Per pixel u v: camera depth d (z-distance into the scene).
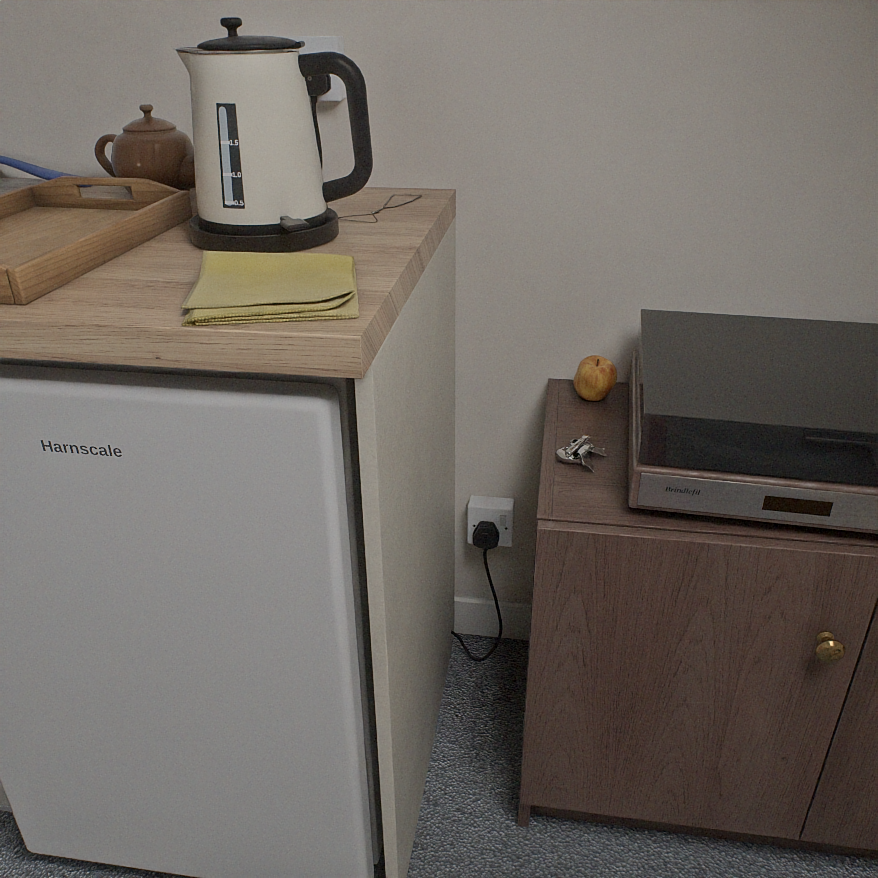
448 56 1.158
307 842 1.081
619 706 1.098
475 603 1.623
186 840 1.122
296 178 0.915
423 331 1.025
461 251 1.292
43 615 0.948
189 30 1.195
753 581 0.968
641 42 1.112
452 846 1.253
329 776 1.008
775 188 1.175
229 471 0.805
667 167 1.184
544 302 1.311
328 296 0.739
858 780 1.096
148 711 1.002
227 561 0.863
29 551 0.901
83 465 0.830
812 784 1.112
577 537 0.977
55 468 0.838
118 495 0.842
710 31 1.093
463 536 1.561
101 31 1.215
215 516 0.835
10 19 1.227
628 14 1.098
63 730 1.046
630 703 1.093
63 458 0.830
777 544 0.946
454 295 1.303
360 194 1.205
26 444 0.829
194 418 0.781
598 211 1.229
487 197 1.245
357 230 1.018
